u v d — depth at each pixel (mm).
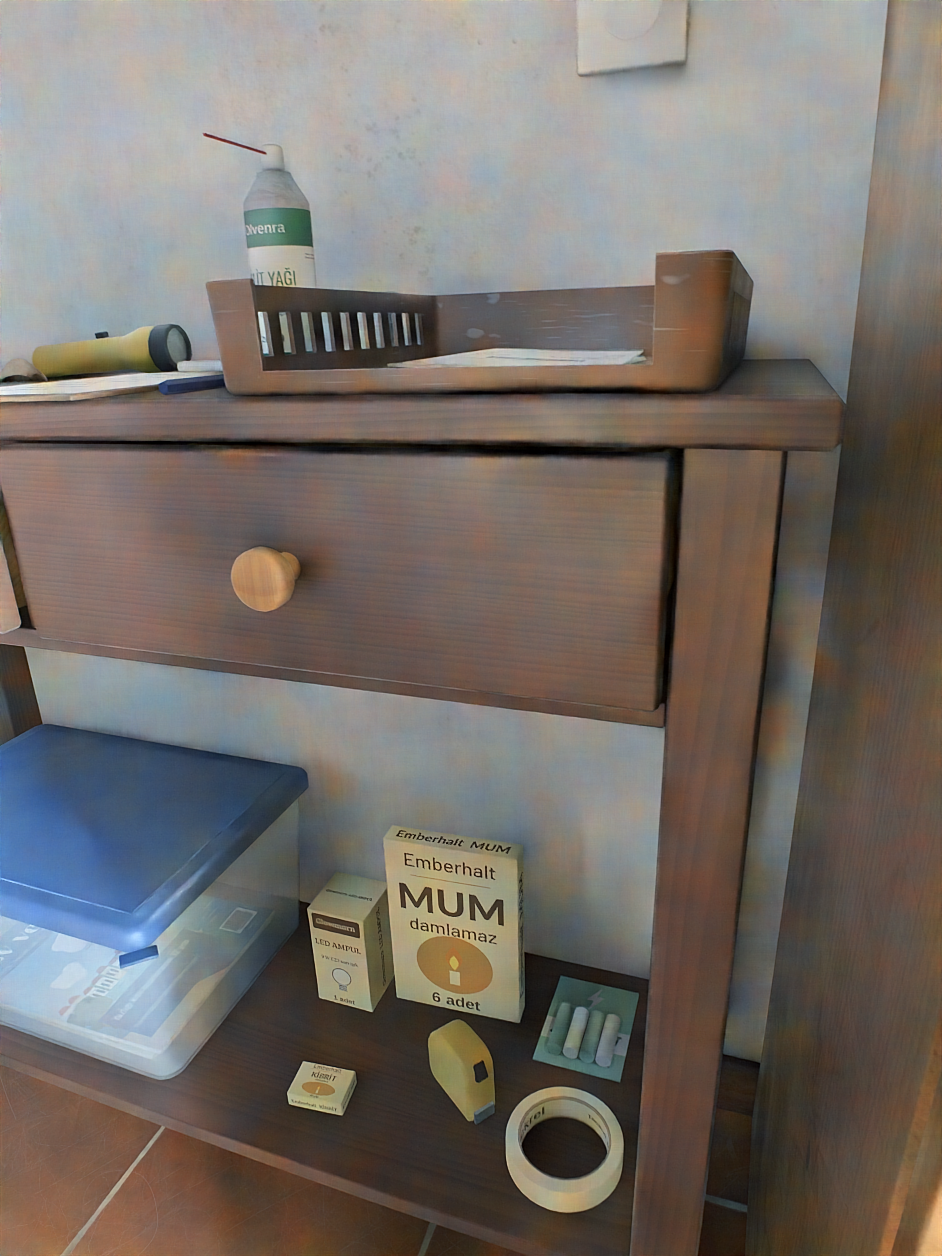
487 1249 765
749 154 591
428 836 759
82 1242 777
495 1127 686
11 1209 809
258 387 403
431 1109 704
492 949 767
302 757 939
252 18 676
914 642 278
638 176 621
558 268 664
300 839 986
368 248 711
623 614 374
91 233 799
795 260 604
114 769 887
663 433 337
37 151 788
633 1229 540
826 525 662
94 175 776
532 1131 681
